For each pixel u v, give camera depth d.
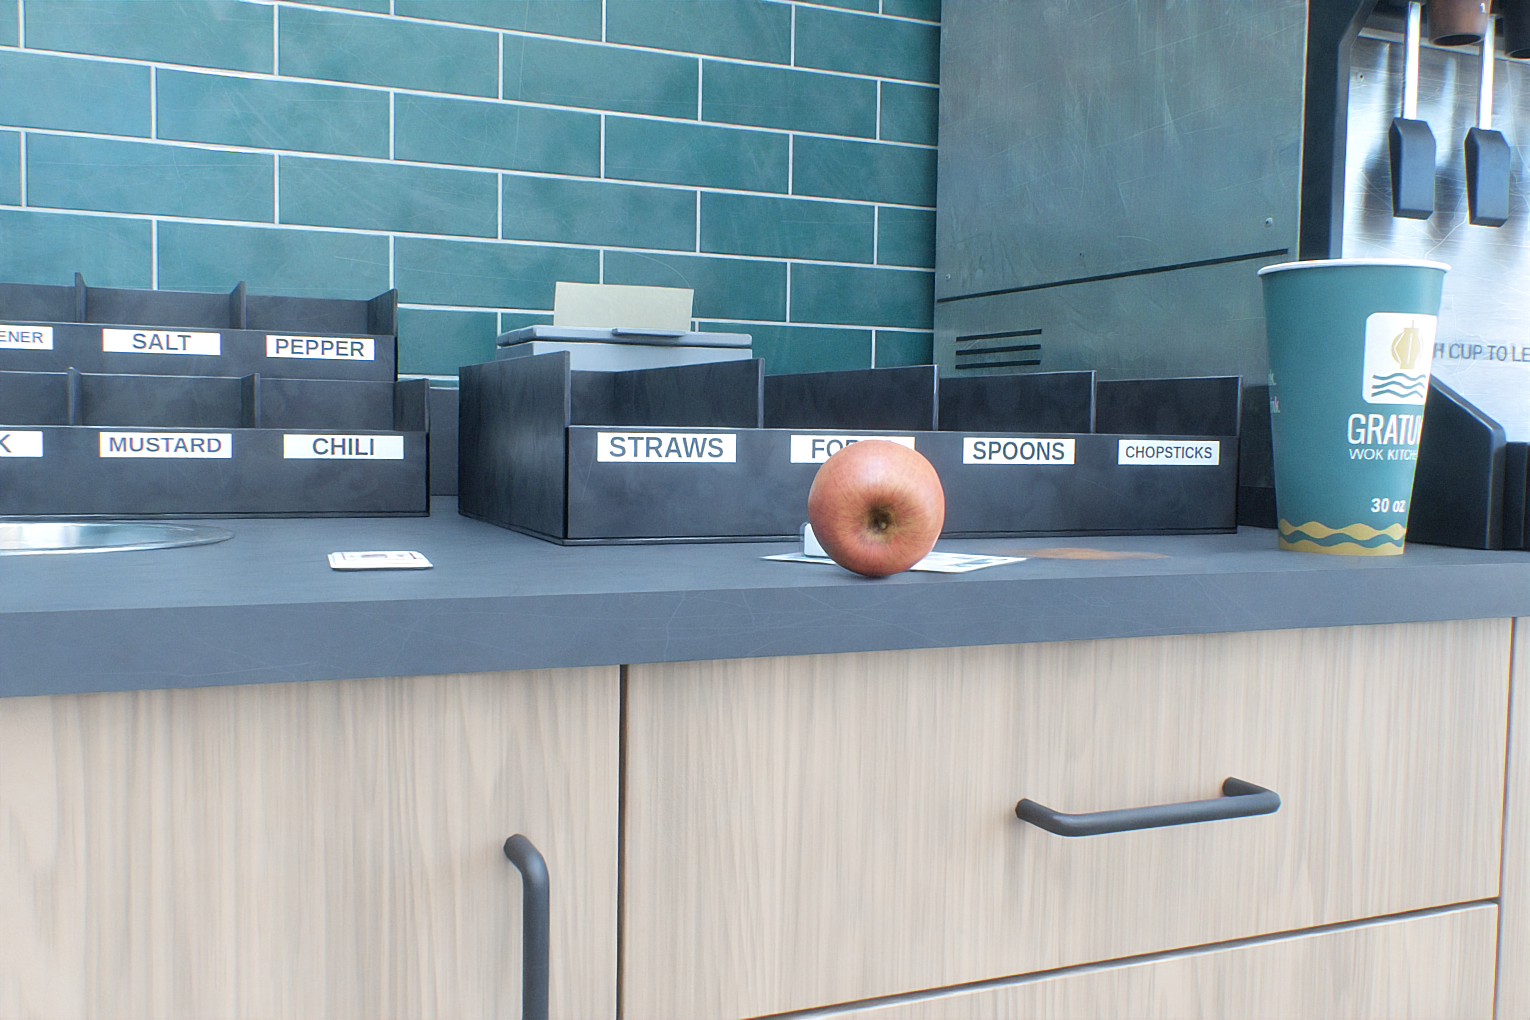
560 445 0.813
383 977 0.586
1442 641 0.814
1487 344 1.119
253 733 0.560
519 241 1.370
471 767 0.595
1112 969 0.735
